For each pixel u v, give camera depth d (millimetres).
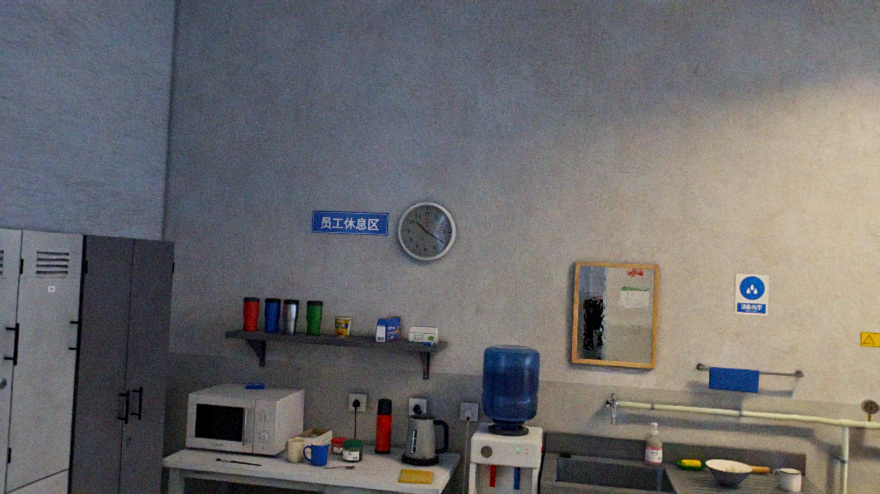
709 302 3409
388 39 3748
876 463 3252
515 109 3613
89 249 2674
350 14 3792
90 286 2688
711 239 3418
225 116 3900
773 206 3373
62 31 3116
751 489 3045
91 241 2683
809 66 3368
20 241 2338
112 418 2852
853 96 3328
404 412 3657
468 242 3631
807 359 3321
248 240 3848
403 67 3728
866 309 3283
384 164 3726
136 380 3000
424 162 3688
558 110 3573
